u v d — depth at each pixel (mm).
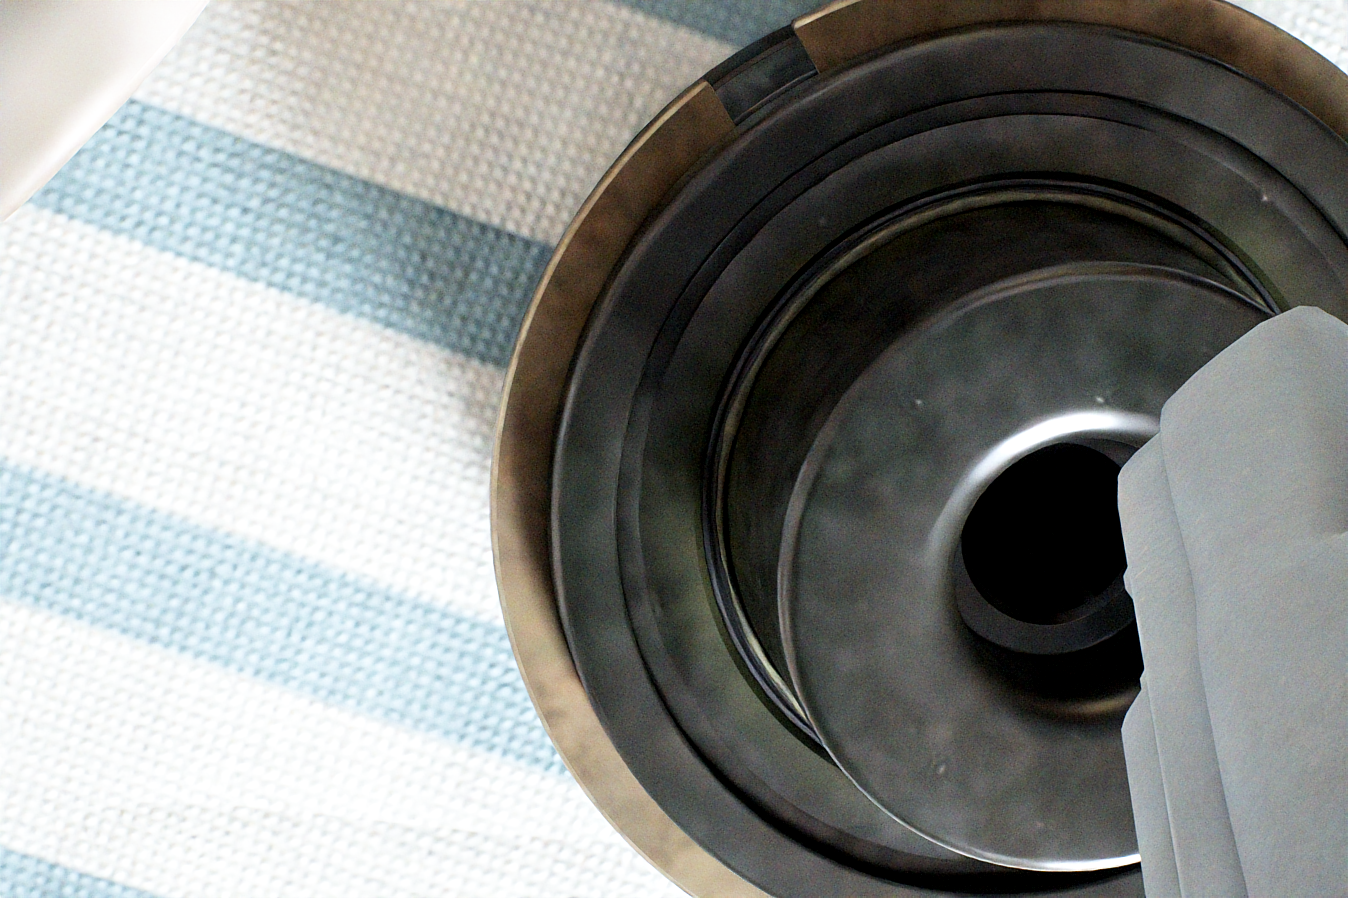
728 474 216
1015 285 199
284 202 226
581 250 212
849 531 201
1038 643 213
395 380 229
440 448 231
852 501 201
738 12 227
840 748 204
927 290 203
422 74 225
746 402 215
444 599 233
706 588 217
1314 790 140
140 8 176
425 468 231
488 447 231
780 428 207
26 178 177
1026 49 211
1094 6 213
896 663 203
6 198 177
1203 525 161
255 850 235
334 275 227
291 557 231
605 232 212
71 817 233
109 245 225
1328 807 138
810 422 202
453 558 232
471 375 230
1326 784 139
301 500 230
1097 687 208
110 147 223
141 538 229
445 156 226
